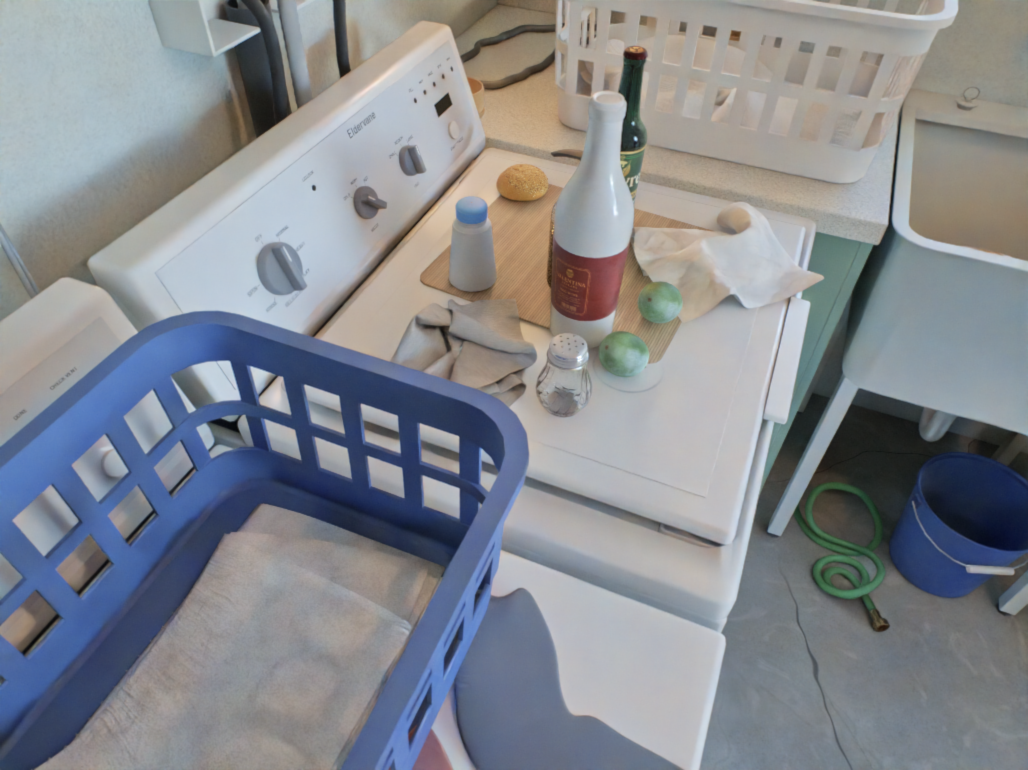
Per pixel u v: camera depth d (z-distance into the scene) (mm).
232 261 774
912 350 1264
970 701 1513
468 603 539
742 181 1174
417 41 1069
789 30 1040
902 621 1632
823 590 1681
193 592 628
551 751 562
